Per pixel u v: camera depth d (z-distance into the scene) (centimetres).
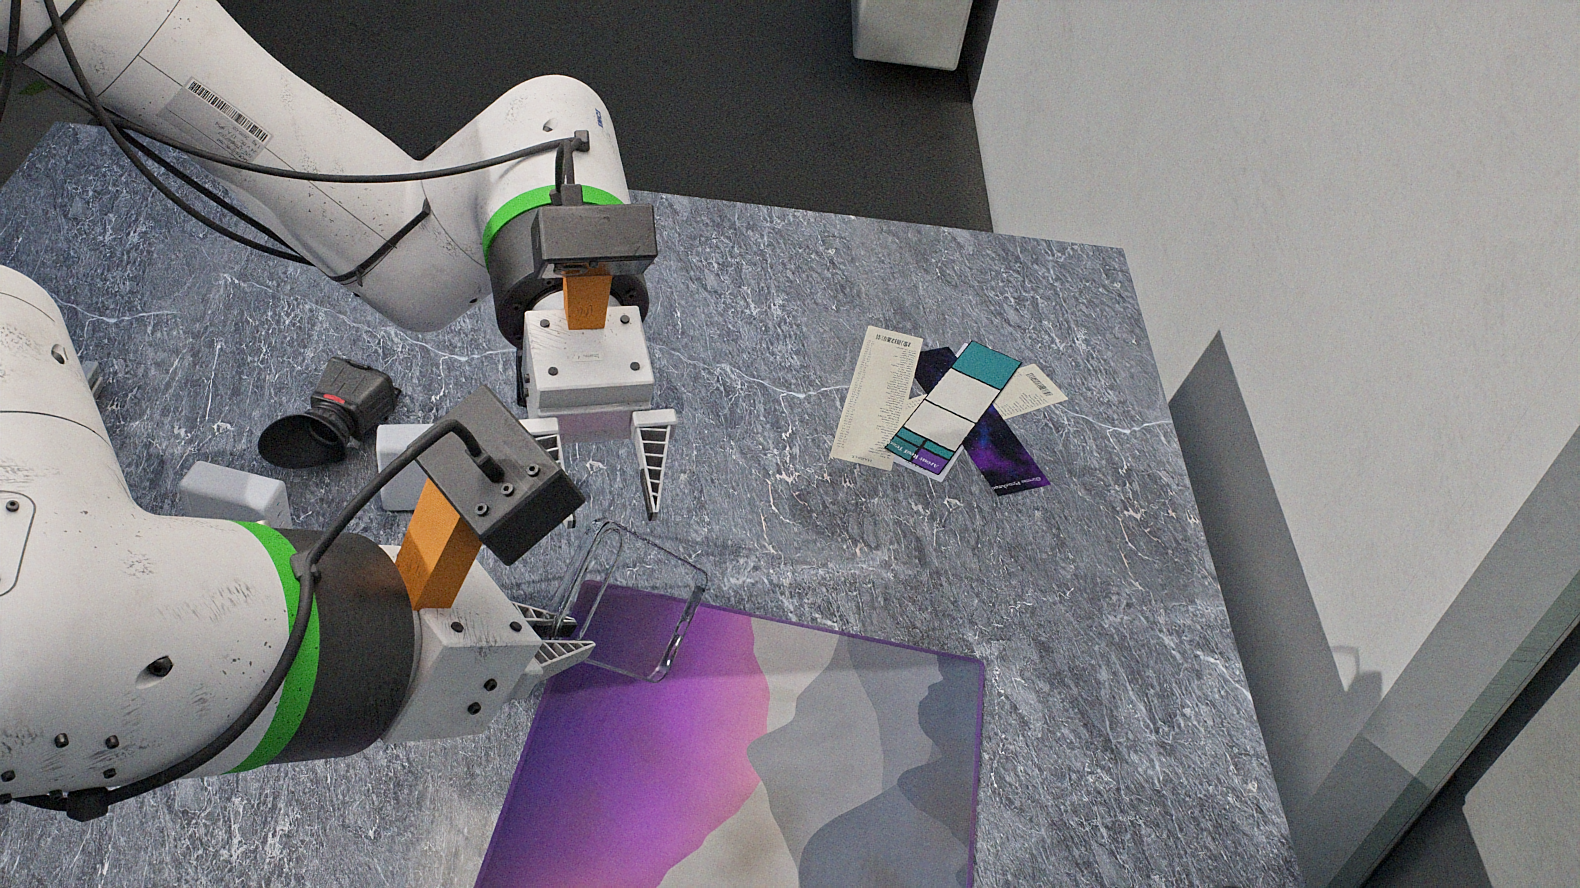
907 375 146.0
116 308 138.1
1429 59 136.0
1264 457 164.8
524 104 91.6
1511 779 137.5
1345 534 142.8
